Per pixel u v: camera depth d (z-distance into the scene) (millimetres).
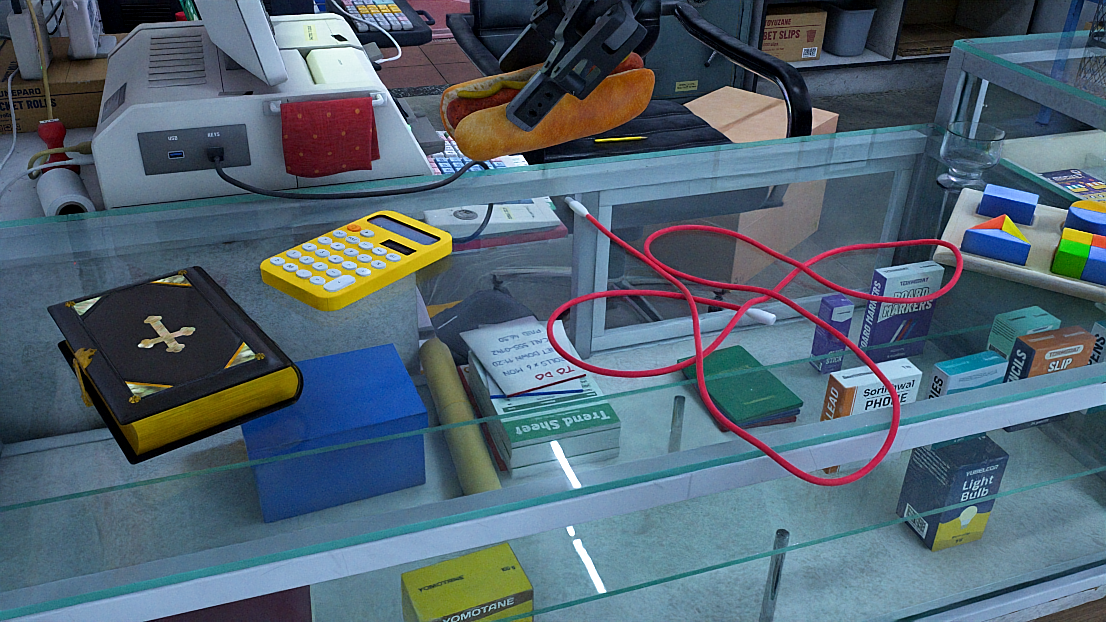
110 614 553
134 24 1477
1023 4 4001
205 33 1190
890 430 694
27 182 1122
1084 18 3796
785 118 2579
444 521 605
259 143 1009
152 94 985
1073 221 935
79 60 1326
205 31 1197
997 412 738
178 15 1442
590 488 633
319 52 1136
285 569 580
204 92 995
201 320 714
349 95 1016
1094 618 957
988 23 4198
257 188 958
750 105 2668
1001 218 926
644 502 656
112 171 973
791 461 686
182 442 647
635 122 2144
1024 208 954
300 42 1168
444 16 4810
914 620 864
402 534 599
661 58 3493
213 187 1015
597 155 1984
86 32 1287
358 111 993
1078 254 870
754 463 673
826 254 921
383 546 597
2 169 1153
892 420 699
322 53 1132
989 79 1172
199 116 975
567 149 1990
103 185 977
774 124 2539
